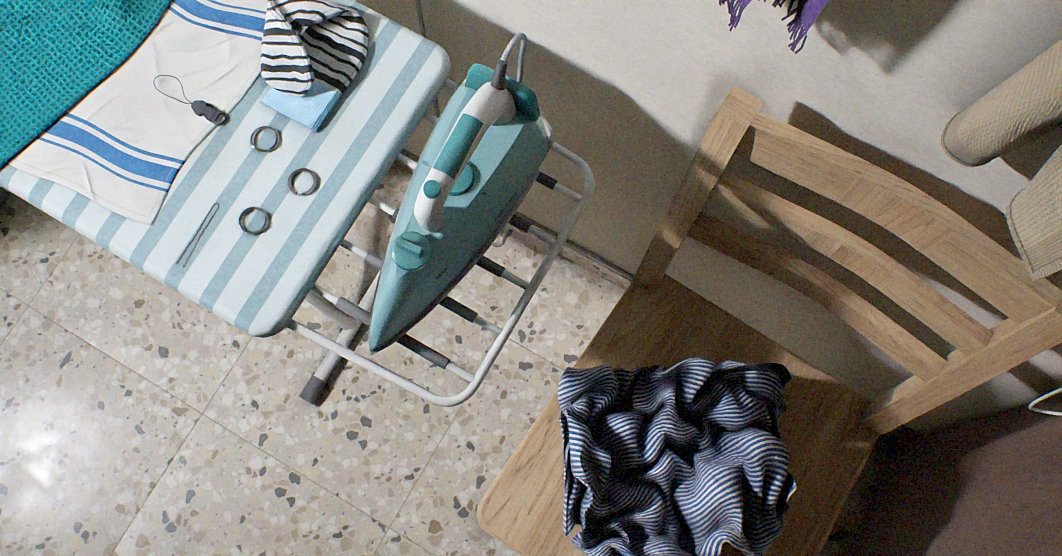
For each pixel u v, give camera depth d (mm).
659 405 1332
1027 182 984
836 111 1054
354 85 1106
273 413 1884
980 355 1116
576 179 1614
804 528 1399
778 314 1668
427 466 1863
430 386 1902
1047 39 801
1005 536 1258
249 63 1111
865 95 1001
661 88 1208
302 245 1057
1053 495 1195
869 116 1030
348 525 1832
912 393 1278
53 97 1092
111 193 1068
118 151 1081
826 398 1447
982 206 1064
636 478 1346
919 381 1272
